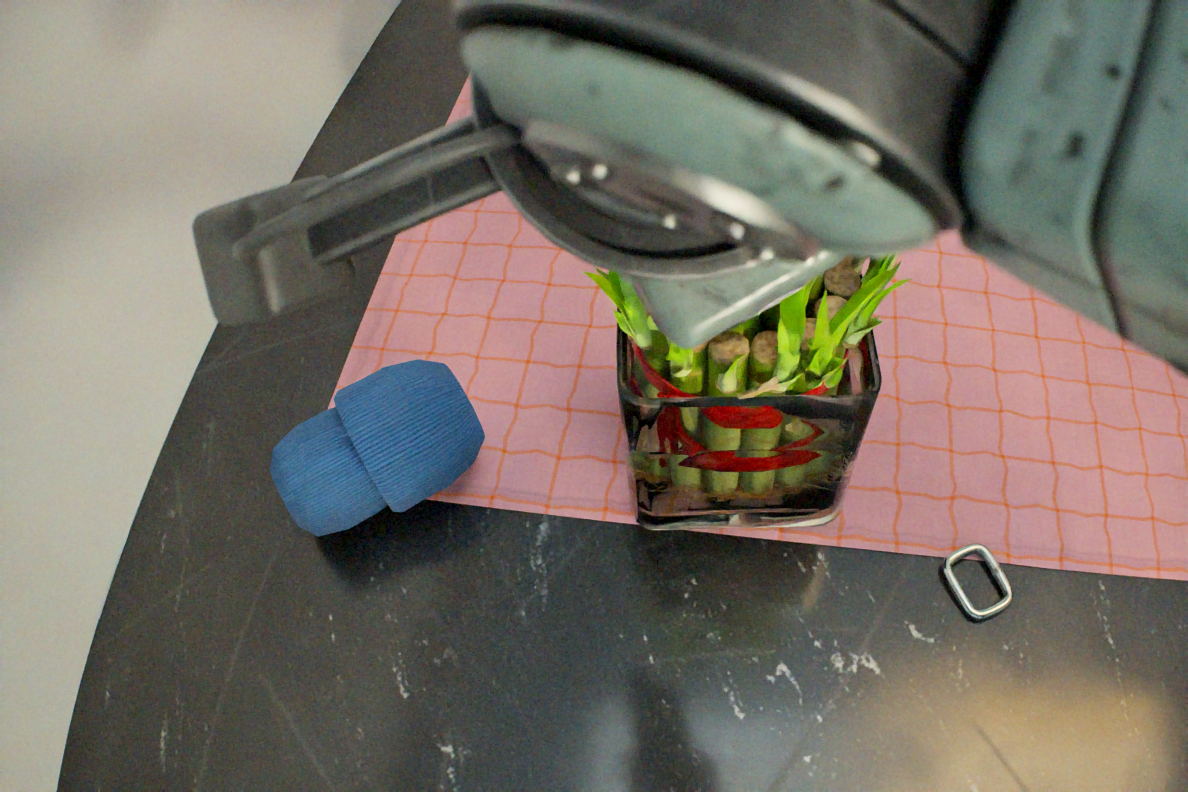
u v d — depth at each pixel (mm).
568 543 436
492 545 436
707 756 383
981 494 443
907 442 460
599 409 474
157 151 420
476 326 504
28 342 342
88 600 406
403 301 516
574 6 50
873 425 465
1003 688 393
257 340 506
